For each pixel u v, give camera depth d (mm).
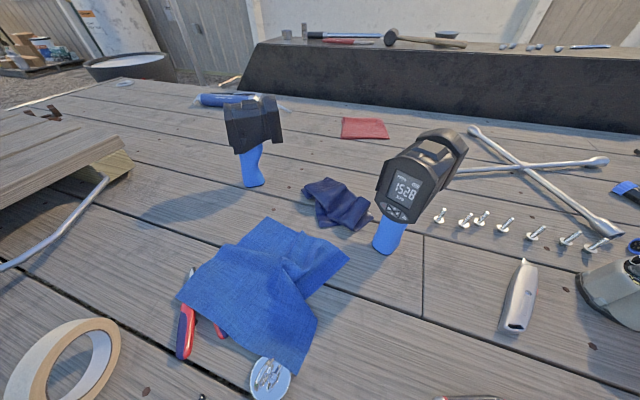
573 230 477
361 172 653
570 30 1975
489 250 448
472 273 409
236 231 493
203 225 508
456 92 925
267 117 469
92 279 416
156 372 310
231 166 682
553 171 633
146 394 292
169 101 1119
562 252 438
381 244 426
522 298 358
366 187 596
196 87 1286
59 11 3805
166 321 359
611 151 704
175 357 335
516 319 335
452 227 490
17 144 551
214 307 356
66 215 541
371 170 652
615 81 745
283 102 1079
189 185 617
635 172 621
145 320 361
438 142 339
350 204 524
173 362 318
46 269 433
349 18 2589
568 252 438
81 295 393
